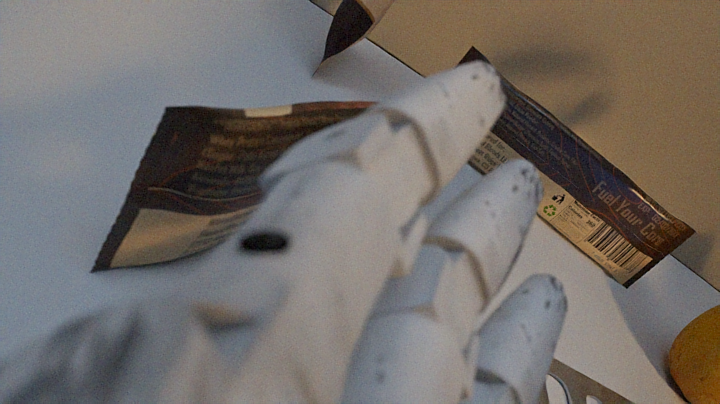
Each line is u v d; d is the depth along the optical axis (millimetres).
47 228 158
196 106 131
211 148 140
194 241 166
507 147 354
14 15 216
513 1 409
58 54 215
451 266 72
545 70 434
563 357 269
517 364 82
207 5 322
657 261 366
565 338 284
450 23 424
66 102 199
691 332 309
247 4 356
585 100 442
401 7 423
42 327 137
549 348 91
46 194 166
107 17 254
